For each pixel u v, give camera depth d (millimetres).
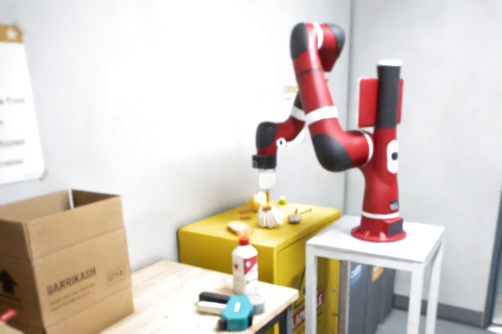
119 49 1561
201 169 2011
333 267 2233
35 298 1147
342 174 3323
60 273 1191
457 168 2988
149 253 1823
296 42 1607
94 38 1475
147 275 1730
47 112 1380
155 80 1715
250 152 2306
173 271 1765
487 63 2745
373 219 1742
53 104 1392
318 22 2689
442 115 2944
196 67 1888
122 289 1395
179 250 1952
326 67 1770
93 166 1544
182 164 1905
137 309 1473
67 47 1402
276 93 2425
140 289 1614
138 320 1405
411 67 2955
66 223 1187
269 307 1482
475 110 2845
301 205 2279
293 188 2738
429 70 2908
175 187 1891
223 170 2143
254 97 2263
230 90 2097
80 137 1486
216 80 2005
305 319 1838
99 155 1557
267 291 1594
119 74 1576
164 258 1899
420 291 1598
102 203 1282
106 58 1523
